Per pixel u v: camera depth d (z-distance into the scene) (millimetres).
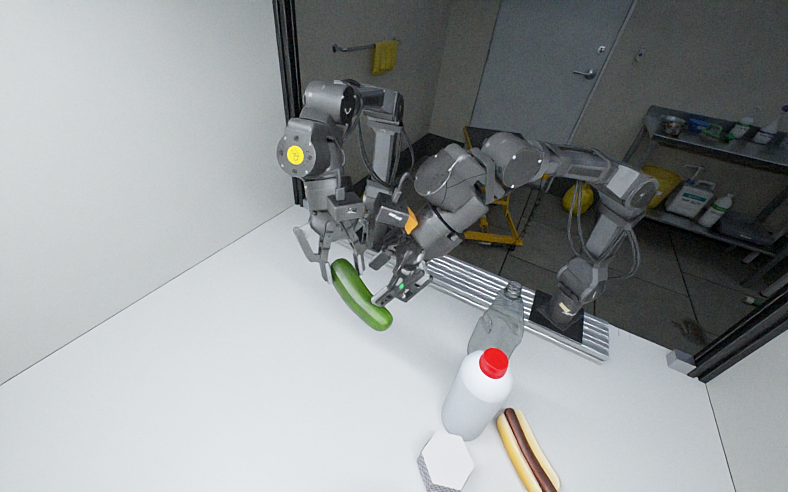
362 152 701
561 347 788
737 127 2160
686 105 2308
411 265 448
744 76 2101
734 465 605
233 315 763
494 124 3021
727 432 647
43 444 529
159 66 624
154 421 572
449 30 2780
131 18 559
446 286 871
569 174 445
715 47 2095
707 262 2476
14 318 573
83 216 607
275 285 849
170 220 763
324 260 504
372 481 537
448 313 837
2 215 511
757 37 1991
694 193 2285
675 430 659
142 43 586
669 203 2414
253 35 772
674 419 677
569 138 2791
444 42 2843
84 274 645
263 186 988
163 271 797
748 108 2168
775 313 609
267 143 938
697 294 2166
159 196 719
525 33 2546
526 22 2507
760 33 1977
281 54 847
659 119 2380
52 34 485
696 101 2272
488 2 2546
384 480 540
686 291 2179
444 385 682
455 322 817
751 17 1961
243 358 682
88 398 590
